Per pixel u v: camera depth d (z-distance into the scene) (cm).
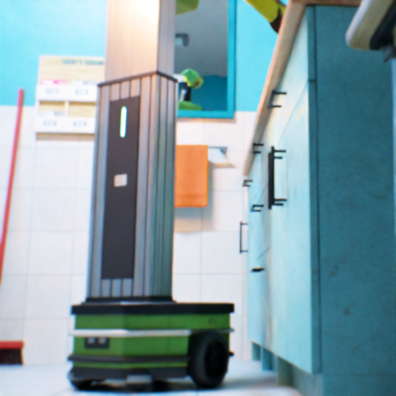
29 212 347.1
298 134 168.7
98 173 236.5
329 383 142.2
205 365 217.9
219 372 223.0
